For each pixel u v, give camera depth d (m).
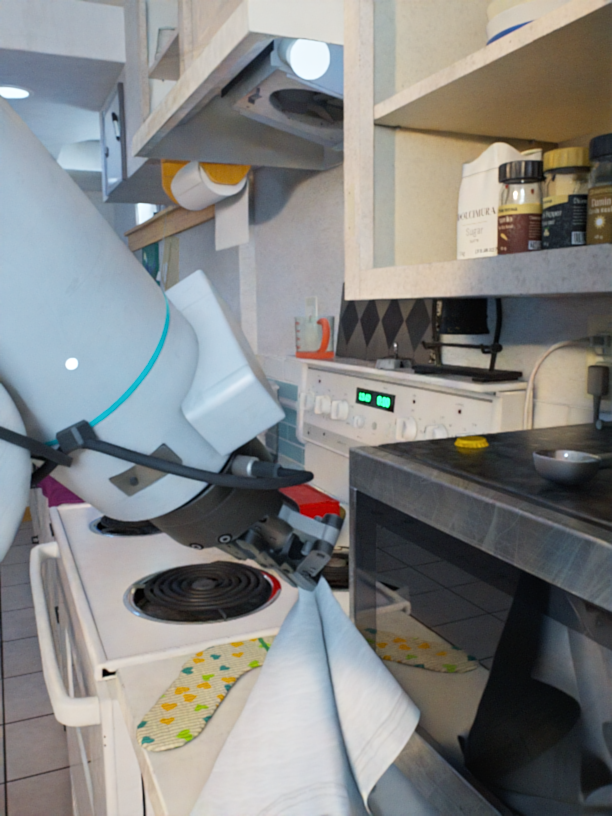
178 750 0.693
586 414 0.980
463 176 0.841
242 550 0.453
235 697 0.786
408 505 0.593
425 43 0.902
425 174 0.924
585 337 0.939
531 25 0.610
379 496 0.637
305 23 0.860
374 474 0.643
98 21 2.113
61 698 0.902
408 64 0.896
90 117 2.774
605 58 0.655
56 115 2.739
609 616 0.405
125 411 0.298
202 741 0.707
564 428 0.769
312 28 0.864
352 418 1.448
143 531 1.485
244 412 0.321
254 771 0.494
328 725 0.494
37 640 2.924
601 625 0.411
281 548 0.451
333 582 1.204
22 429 0.260
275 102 1.381
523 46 0.623
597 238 0.590
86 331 0.272
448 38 0.914
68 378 0.276
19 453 0.258
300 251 1.869
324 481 1.663
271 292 2.082
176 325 0.319
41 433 0.291
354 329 1.563
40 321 0.258
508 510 0.478
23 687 2.560
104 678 0.857
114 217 4.541
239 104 1.400
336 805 0.481
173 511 0.365
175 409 0.315
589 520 0.449
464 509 0.522
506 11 0.796
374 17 0.870
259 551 0.427
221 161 1.595
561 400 1.037
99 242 0.277
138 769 0.892
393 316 1.414
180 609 0.997
